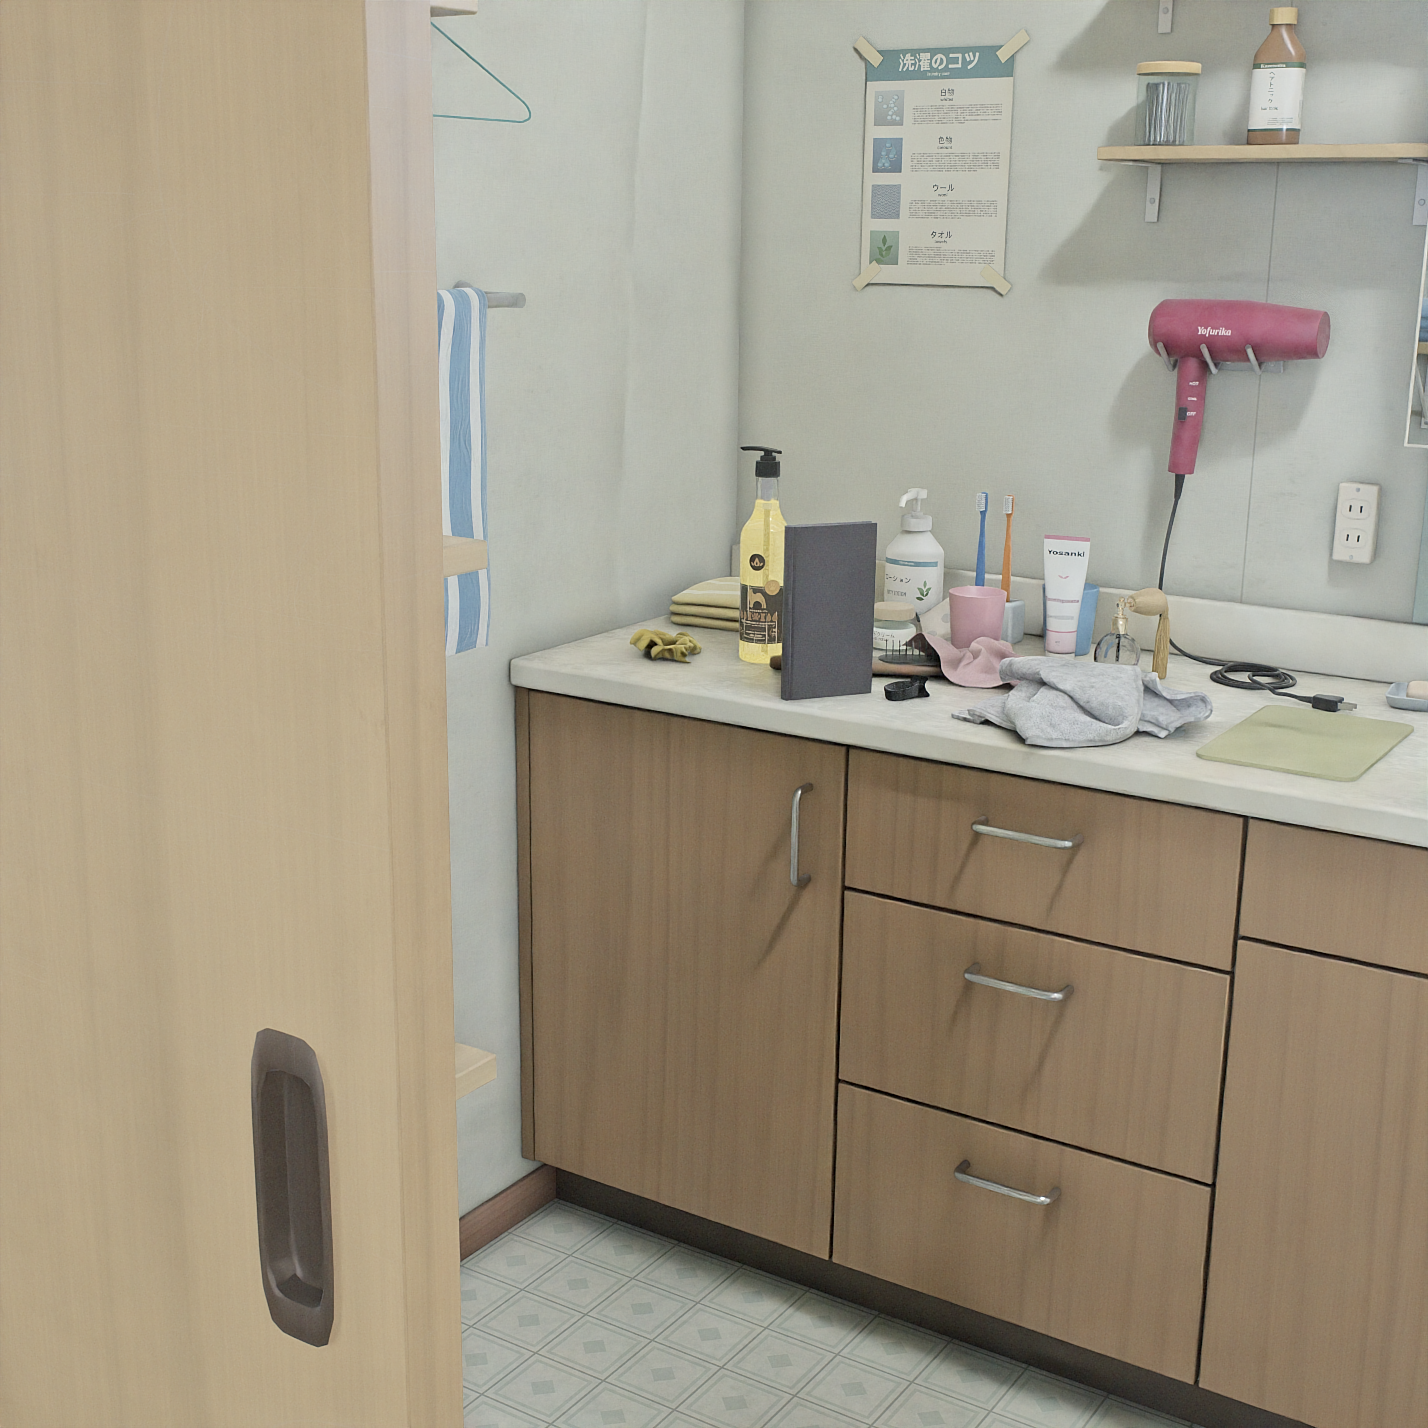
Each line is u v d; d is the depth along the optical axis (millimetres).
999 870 2061
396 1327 710
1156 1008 1993
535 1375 2227
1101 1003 2027
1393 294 2211
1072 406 2453
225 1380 775
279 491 653
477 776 2354
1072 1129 2078
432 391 642
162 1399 802
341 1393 736
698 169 2558
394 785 656
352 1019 688
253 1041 721
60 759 750
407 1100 688
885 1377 2232
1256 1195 1974
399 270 620
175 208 652
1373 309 2226
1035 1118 2101
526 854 2435
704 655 2396
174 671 702
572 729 2348
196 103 637
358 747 658
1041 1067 2083
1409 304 2203
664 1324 2333
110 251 674
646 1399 2184
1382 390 2239
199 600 687
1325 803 1836
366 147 601
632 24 2390
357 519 636
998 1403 2185
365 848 666
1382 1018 1862
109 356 686
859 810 2143
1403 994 1845
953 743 2046
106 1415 828
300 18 604
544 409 2357
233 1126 738
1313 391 2283
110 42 653
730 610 2529
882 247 2550
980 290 2490
